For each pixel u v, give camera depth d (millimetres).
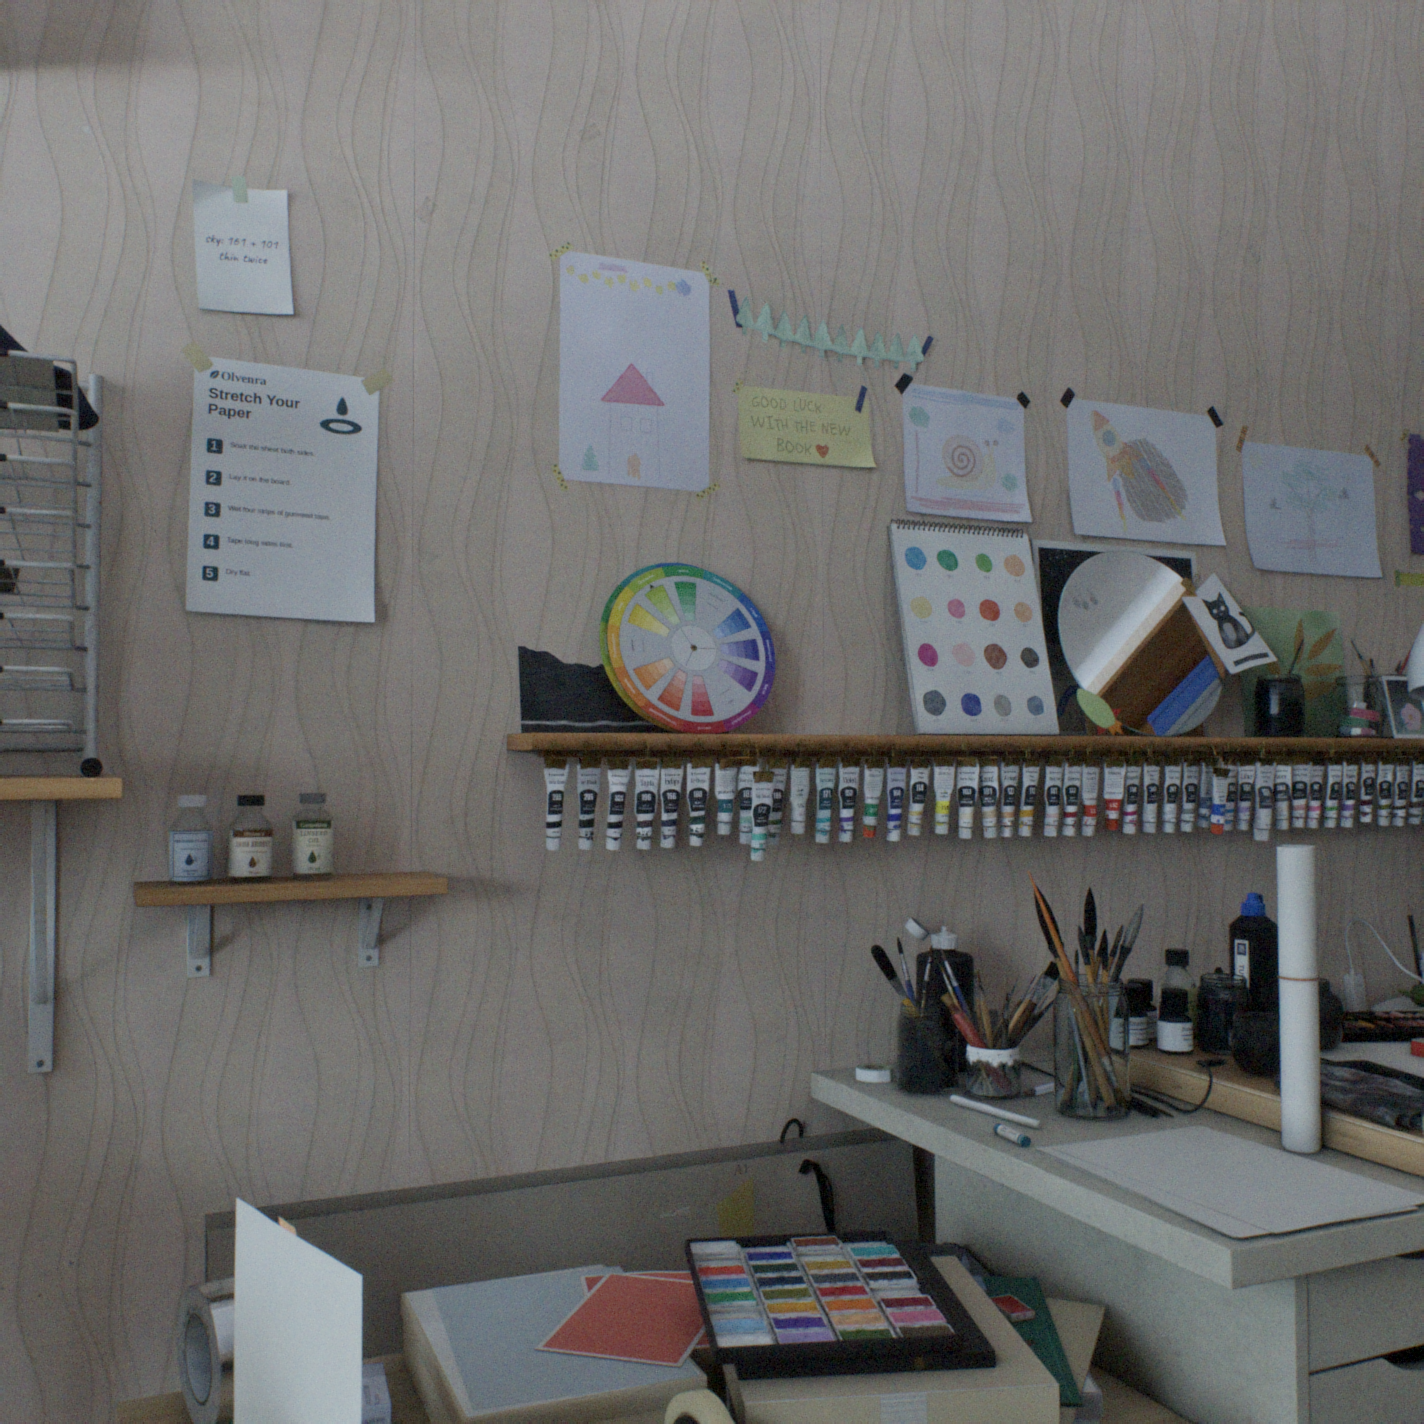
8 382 1280
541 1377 1286
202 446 1588
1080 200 2128
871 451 1951
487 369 1732
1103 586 2093
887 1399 1160
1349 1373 1273
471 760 1707
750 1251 1447
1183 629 2125
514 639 1734
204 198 1598
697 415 1847
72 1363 1503
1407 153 2431
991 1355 1209
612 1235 1720
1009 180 2074
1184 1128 1554
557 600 1759
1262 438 2267
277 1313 1076
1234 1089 1613
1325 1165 1411
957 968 1853
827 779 1772
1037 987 1684
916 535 1964
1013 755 1880
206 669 1583
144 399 1566
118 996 1534
